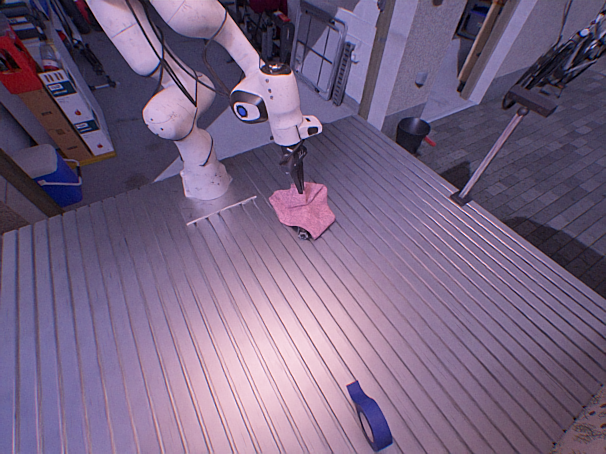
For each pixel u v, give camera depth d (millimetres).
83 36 4316
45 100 2057
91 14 4275
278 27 3568
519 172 2556
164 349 708
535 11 2609
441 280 847
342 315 773
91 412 623
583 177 2534
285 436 605
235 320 757
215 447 590
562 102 3386
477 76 3139
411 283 838
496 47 2918
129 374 671
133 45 648
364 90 2544
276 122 678
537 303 808
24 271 833
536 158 2689
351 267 867
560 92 3409
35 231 924
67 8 4021
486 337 745
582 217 2233
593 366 706
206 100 807
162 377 669
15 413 621
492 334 752
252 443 596
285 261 875
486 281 855
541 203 2317
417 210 1021
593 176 2545
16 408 629
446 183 1114
